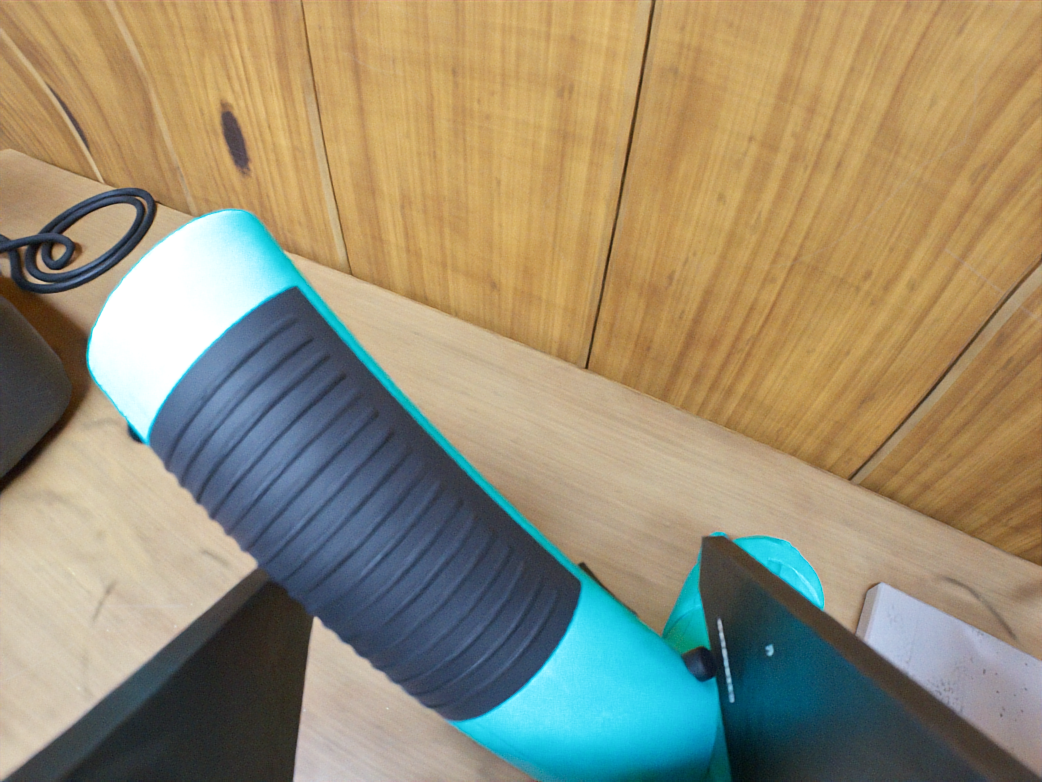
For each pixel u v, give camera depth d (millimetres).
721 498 219
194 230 63
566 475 222
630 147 187
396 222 257
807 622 60
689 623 126
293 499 63
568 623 74
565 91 172
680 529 211
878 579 198
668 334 234
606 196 198
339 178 251
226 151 271
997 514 208
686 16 136
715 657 88
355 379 71
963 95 113
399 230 261
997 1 99
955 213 136
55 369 198
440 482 72
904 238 152
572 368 254
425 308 271
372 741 159
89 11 230
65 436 215
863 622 181
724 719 80
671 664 82
